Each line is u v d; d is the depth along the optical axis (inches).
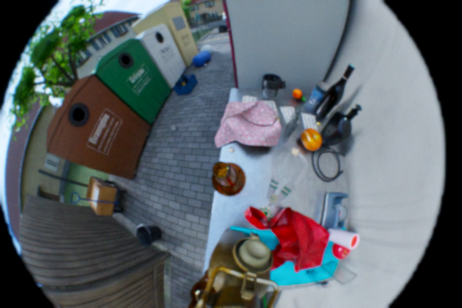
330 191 11.53
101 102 32.66
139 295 15.59
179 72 91.50
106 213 40.20
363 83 6.07
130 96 49.64
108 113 38.31
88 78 20.76
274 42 12.51
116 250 25.57
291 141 15.70
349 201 10.45
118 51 29.00
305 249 7.81
